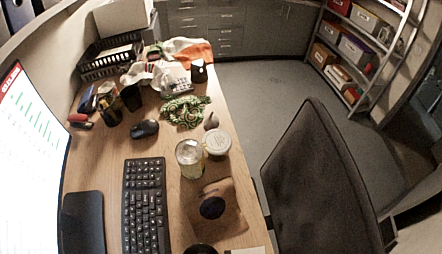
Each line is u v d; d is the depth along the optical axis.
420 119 1.847
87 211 0.393
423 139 1.565
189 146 0.449
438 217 0.364
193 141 0.458
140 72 0.688
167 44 0.896
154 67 0.710
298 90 1.910
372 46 1.409
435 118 1.875
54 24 0.455
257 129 1.549
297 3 1.606
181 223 0.421
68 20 0.561
